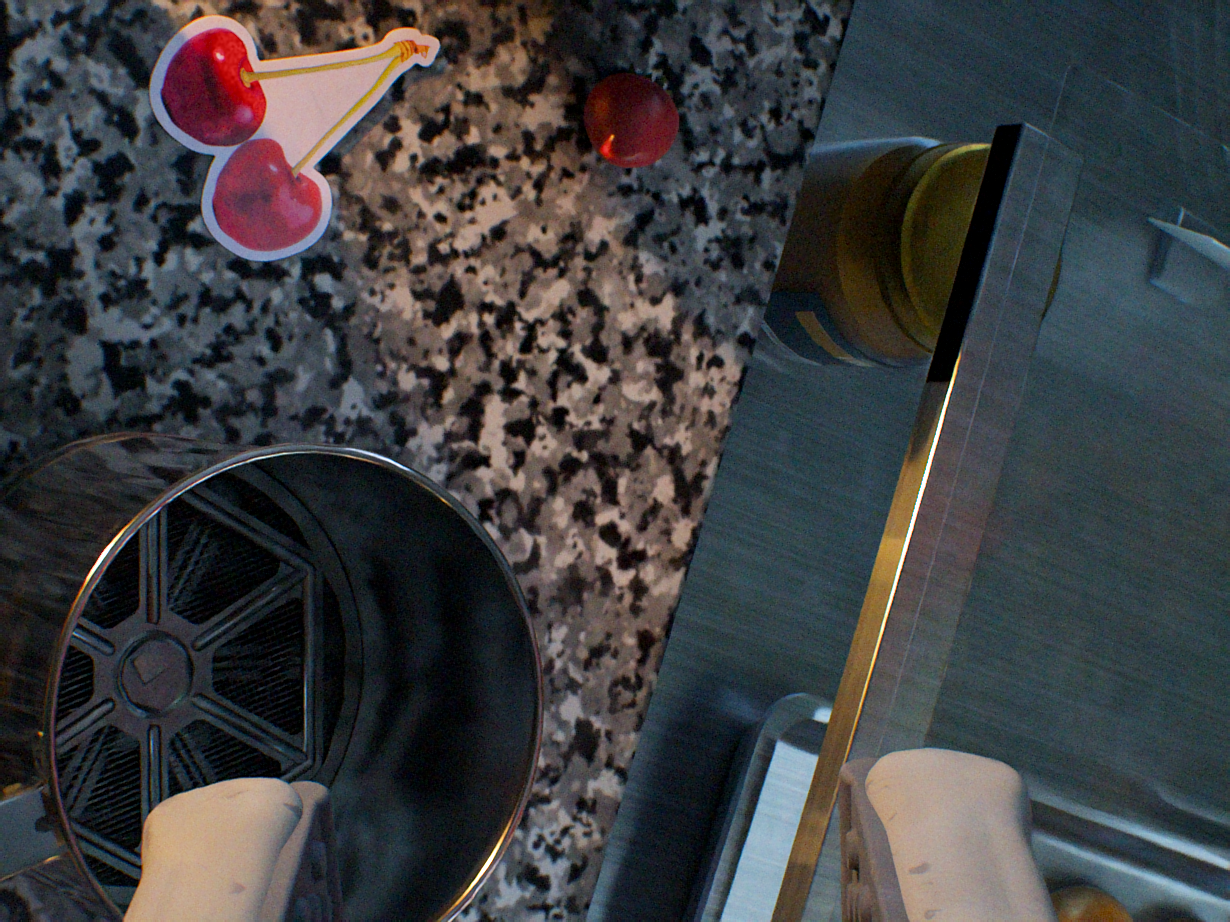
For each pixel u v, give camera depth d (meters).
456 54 0.658
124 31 0.610
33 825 0.495
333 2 0.639
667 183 0.693
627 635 0.693
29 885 0.608
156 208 0.617
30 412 0.603
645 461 0.693
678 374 0.698
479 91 0.662
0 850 0.492
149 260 0.617
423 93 0.653
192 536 0.598
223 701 0.593
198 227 0.623
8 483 0.571
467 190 0.661
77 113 0.605
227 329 0.628
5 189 0.597
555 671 0.682
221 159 0.625
